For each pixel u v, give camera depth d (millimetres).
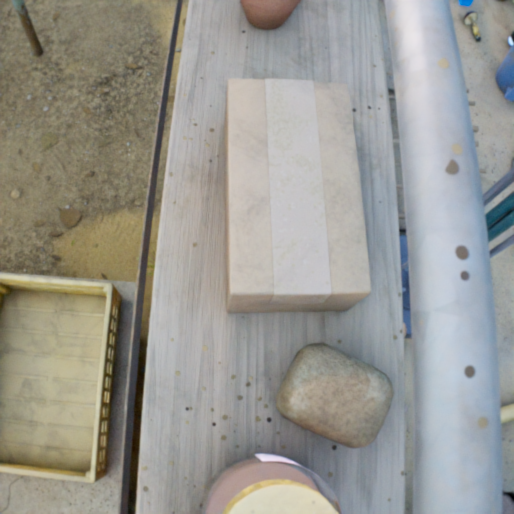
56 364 1141
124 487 273
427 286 101
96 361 1153
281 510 232
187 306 371
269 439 346
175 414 346
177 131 417
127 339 1186
